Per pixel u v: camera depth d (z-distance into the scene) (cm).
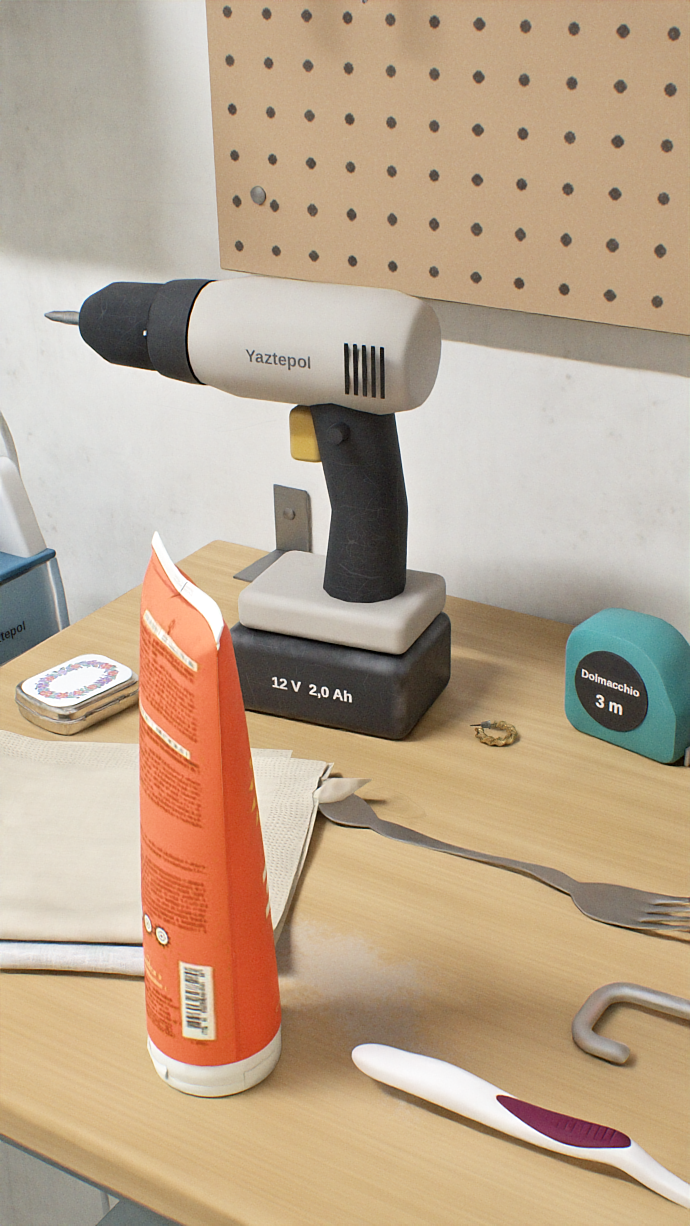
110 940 66.5
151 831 56.0
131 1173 57.6
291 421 79.9
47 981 66.2
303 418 79.5
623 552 90.4
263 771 78.5
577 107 79.6
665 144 78.0
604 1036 62.5
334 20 84.8
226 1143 58.0
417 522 97.2
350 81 85.7
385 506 79.2
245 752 54.4
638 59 77.1
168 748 53.7
